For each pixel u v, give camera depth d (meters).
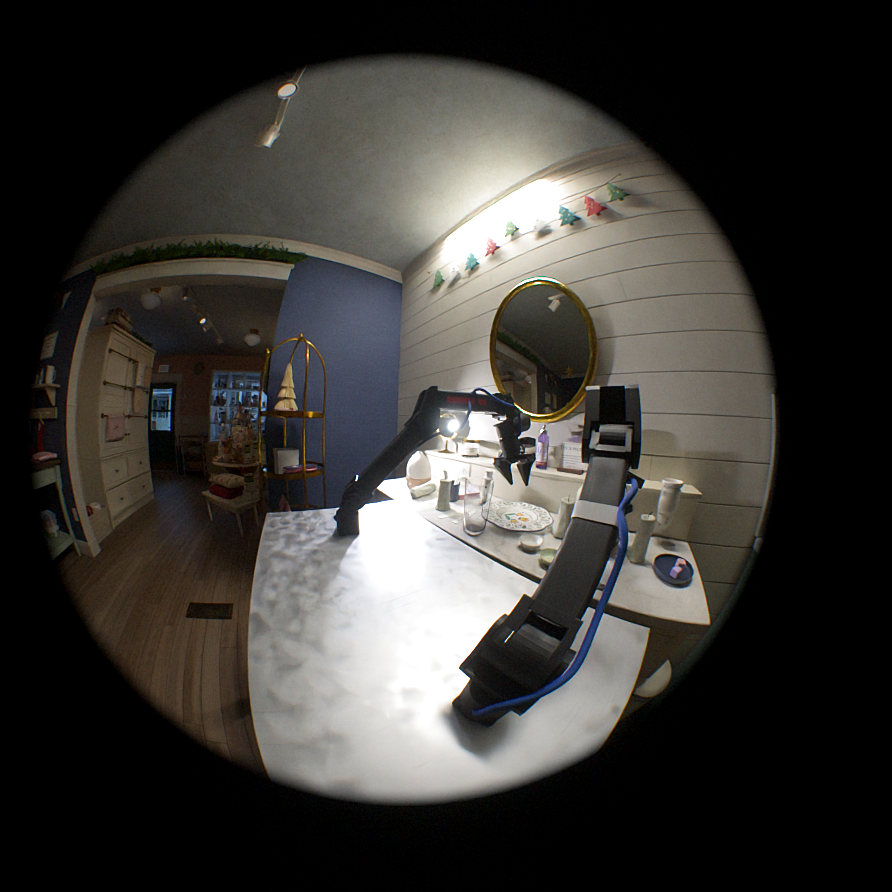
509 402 0.539
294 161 0.387
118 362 0.730
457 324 1.158
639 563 0.206
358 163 0.501
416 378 1.534
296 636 0.163
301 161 0.402
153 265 0.451
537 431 0.768
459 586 0.296
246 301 1.766
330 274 1.344
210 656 0.297
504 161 0.397
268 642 0.137
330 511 0.608
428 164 0.519
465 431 1.125
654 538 0.250
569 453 0.602
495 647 0.093
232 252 0.821
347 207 0.846
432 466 1.188
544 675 0.052
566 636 0.068
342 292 1.419
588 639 0.059
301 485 1.338
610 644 0.080
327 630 0.187
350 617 0.220
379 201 0.819
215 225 0.611
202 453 3.067
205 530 1.395
